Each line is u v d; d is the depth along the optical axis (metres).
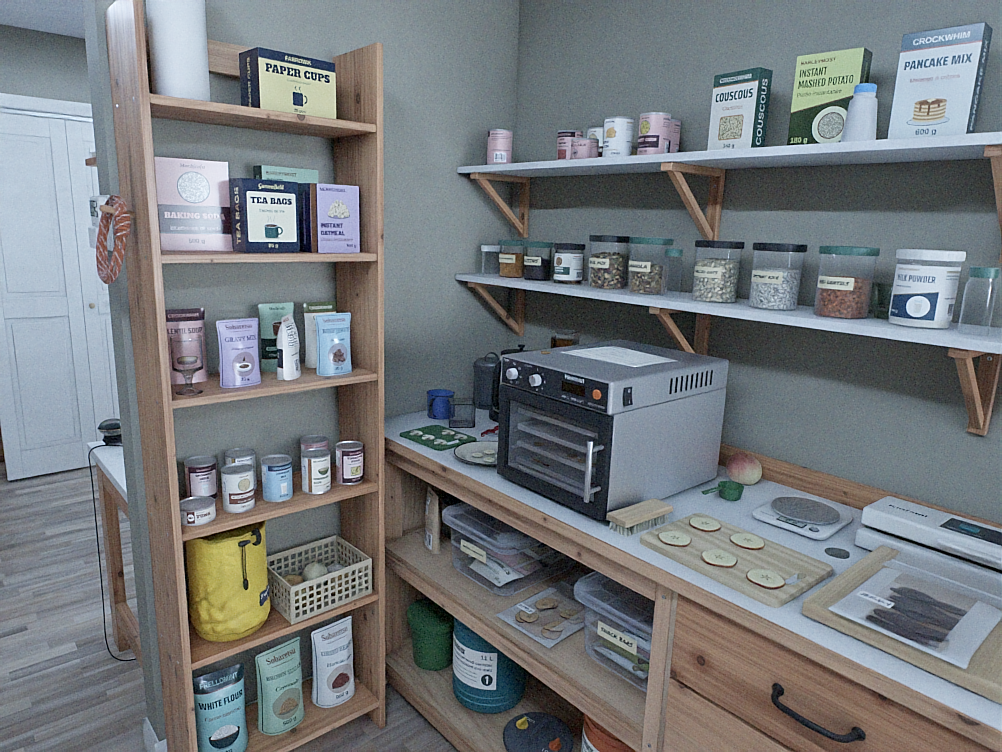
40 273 3.753
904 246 1.443
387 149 1.996
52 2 3.071
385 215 2.032
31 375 3.814
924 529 1.275
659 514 1.429
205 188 1.606
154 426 1.563
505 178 2.191
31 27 3.509
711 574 1.227
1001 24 1.276
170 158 1.552
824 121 1.396
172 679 1.727
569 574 2.004
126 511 2.024
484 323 2.366
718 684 1.211
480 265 2.306
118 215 1.390
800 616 1.118
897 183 1.439
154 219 1.404
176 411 1.741
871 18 1.440
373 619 2.021
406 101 2.007
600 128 1.918
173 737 1.797
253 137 1.740
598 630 1.570
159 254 1.422
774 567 1.250
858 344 1.537
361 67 1.716
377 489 1.906
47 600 2.699
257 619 1.755
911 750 0.973
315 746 2.001
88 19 1.524
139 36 1.327
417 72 2.013
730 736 1.205
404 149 2.033
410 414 2.207
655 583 1.317
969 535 1.242
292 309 1.837
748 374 1.750
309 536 2.065
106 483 2.215
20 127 3.574
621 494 1.445
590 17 1.999
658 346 1.953
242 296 1.797
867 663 1.001
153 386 1.528
